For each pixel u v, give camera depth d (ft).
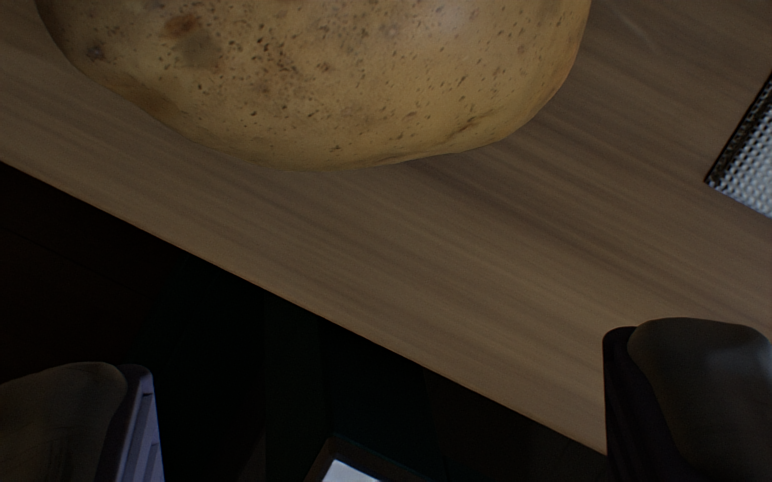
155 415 0.612
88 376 0.596
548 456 3.639
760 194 1.320
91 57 1.107
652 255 1.334
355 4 1.056
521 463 3.640
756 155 1.314
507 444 3.630
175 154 1.303
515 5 1.091
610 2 1.294
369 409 2.116
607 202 1.324
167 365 3.914
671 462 0.535
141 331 3.999
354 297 1.331
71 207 4.335
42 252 4.355
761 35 1.303
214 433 3.949
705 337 0.593
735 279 1.341
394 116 1.092
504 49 1.096
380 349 2.329
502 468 3.640
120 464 0.559
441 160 1.312
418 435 2.119
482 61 1.090
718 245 1.335
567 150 1.315
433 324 1.338
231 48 1.064
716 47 1.304
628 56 1.302
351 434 2.018
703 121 1.315
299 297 1.329
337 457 1.949
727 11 1.299
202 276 3.915
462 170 1.314
